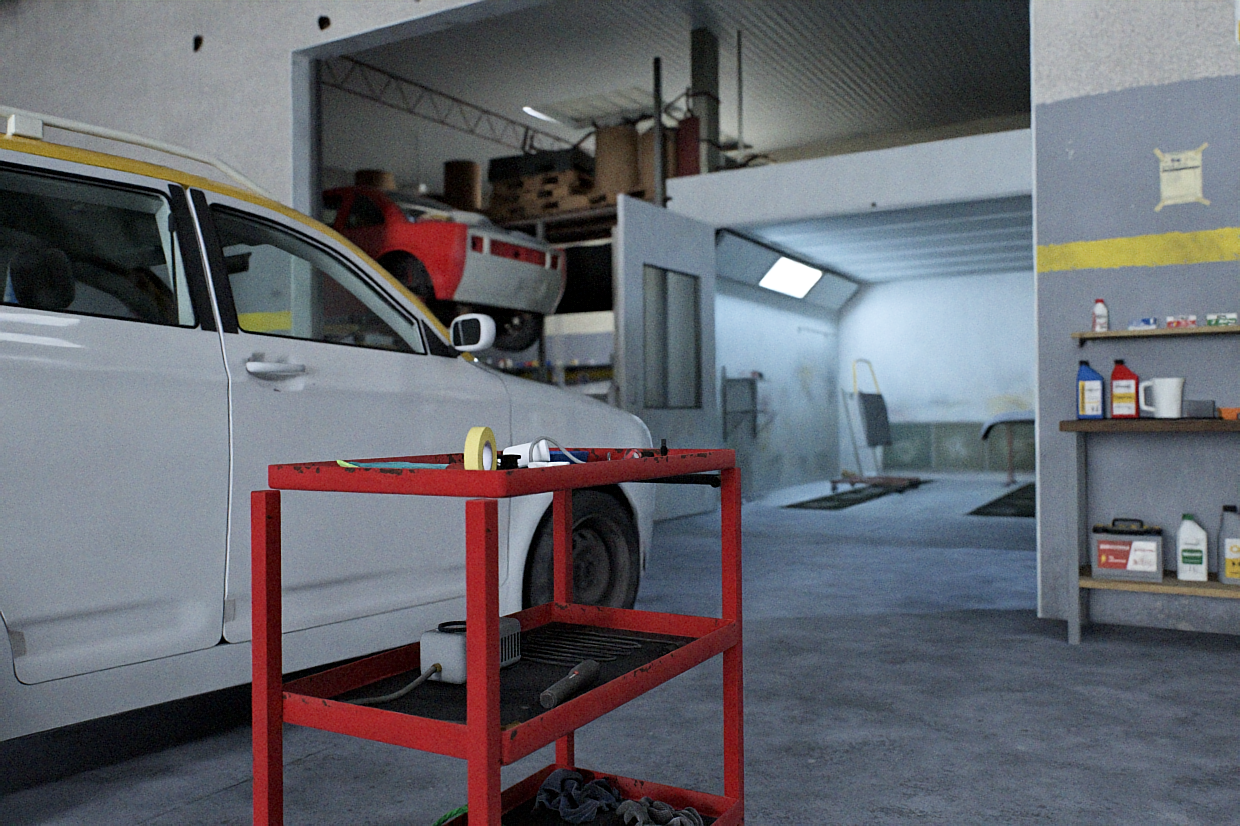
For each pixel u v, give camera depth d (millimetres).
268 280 6693
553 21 9164
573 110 12618
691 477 1994
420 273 7827
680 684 3290
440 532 3099
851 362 13728
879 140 13635
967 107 12427
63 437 2195
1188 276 4021
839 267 12006
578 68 10520
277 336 2672
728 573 1857
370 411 2868
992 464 12790
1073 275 4232
